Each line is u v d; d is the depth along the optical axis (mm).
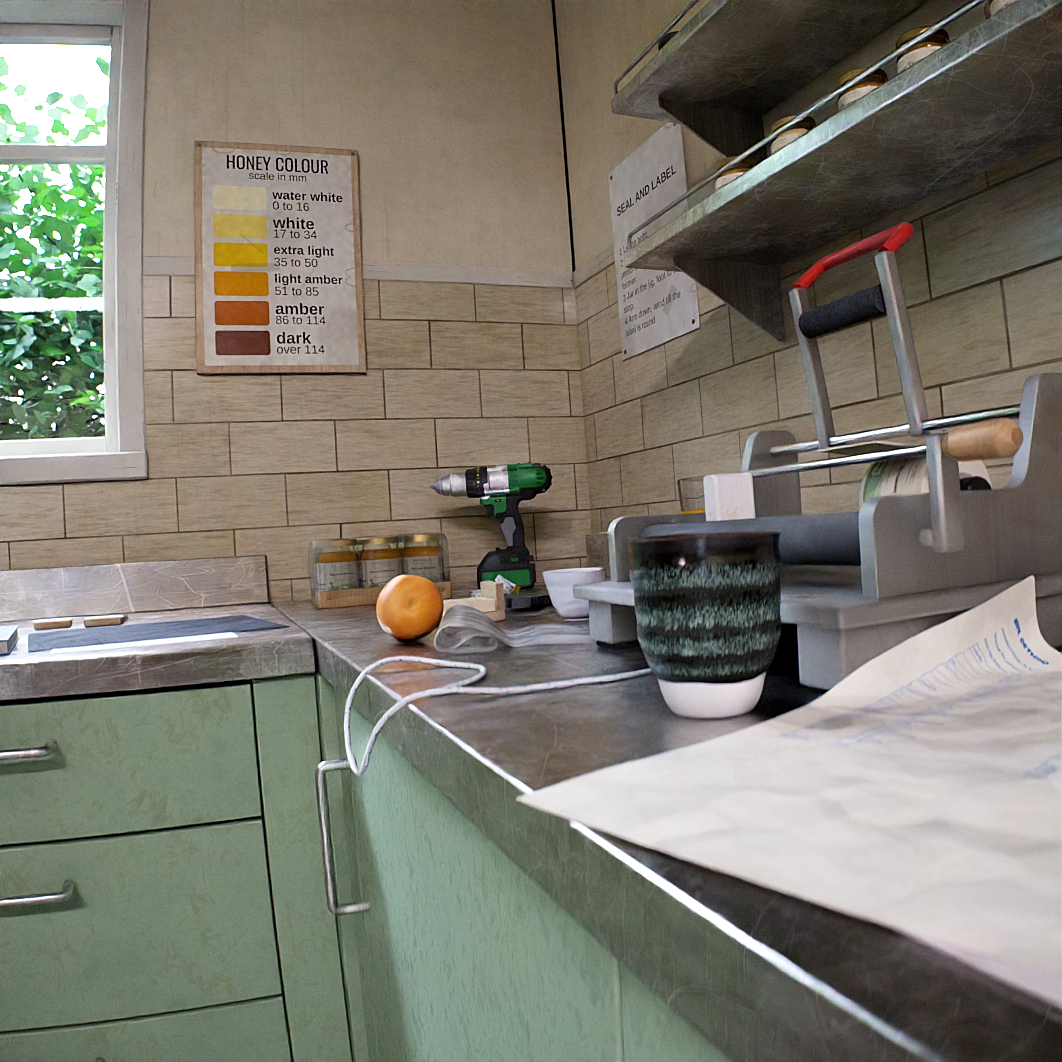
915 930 187
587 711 477
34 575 1401
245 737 919
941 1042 144
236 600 1527
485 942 453
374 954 814
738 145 1166
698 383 1400
